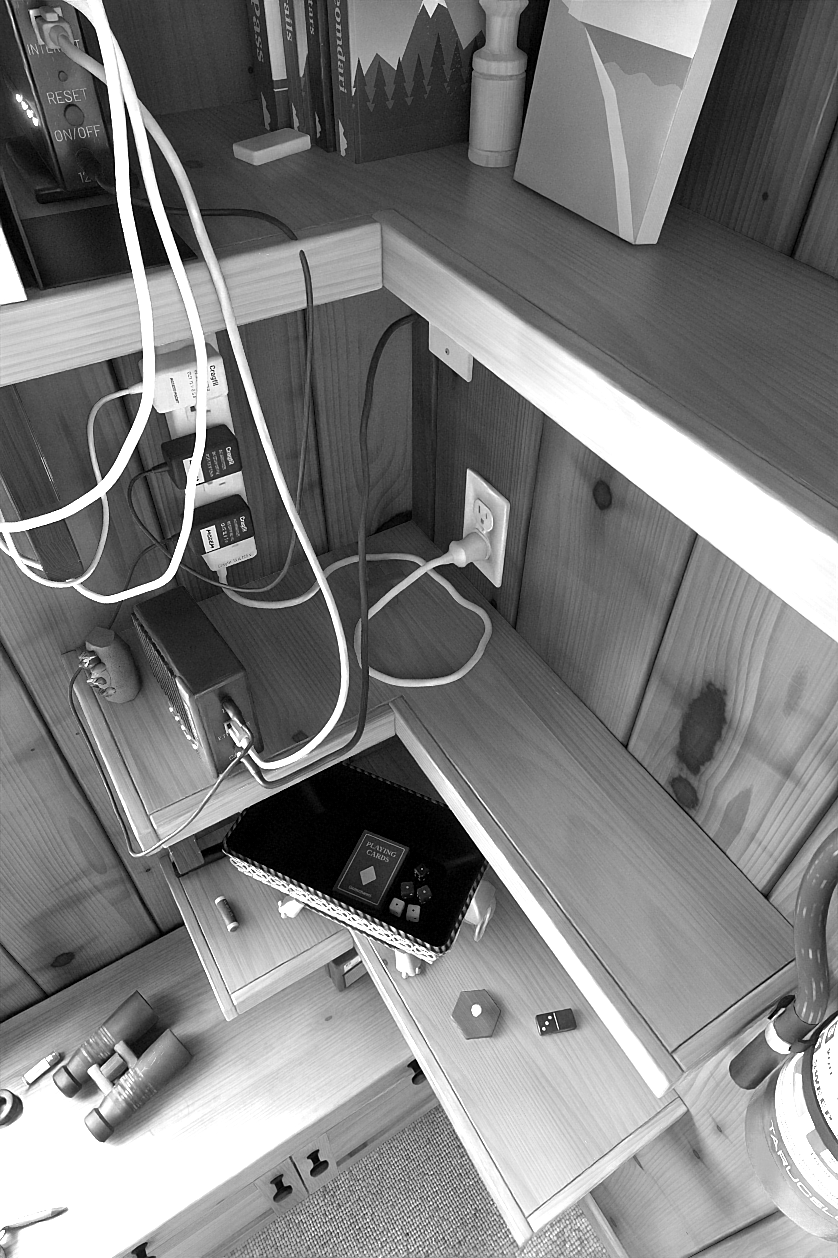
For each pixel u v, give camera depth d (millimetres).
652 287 418
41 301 402
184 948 1295
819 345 379
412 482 967
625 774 762
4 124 552
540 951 1097
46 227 455
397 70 508
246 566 913
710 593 600
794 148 421
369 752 1305
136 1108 1121
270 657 854
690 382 357
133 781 753
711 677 636
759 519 313
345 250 468
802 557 302
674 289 417
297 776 717
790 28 401
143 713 804
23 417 451
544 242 454
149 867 1184
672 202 494
